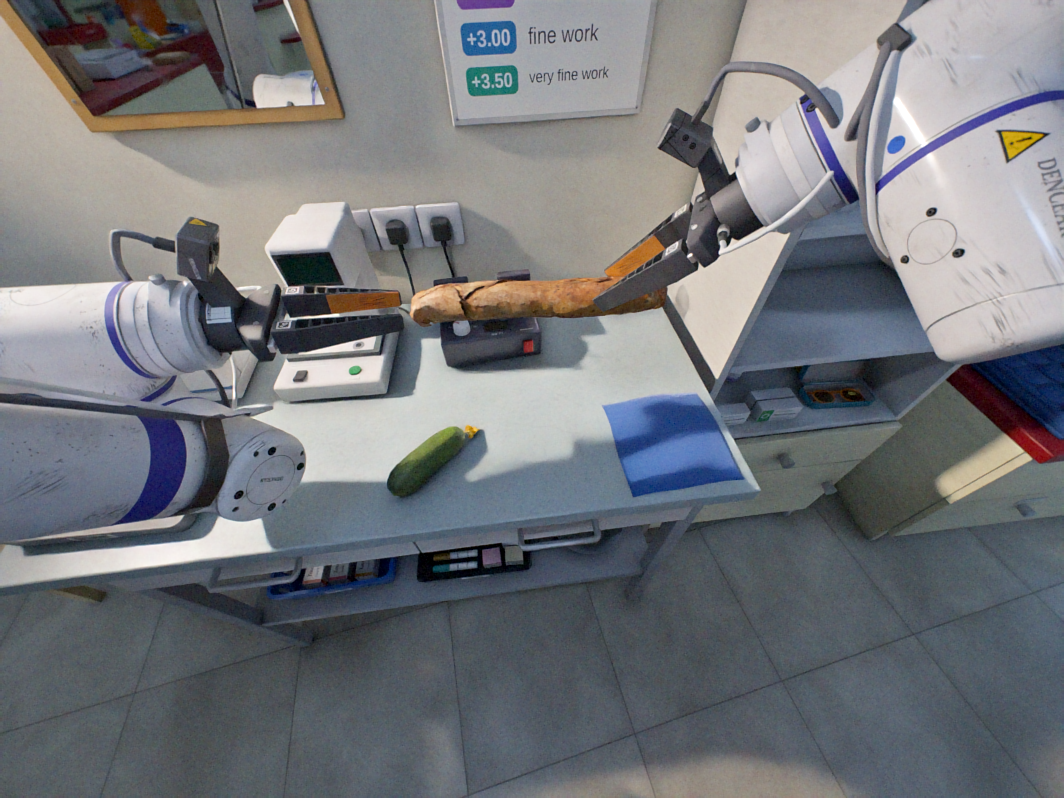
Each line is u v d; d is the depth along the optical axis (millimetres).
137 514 328
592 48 607
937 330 272
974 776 999
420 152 694
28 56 555
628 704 1102
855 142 293
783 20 528
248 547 558
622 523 712
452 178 732
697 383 736
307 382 702
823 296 897
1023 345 236
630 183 777
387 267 850
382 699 1123
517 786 1003
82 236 735
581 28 589
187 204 714
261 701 1128
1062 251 220
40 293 366
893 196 281
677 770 1015
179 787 1021
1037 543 1358
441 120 662
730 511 1288
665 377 748
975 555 1337
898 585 1282
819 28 476
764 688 1118
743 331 691
